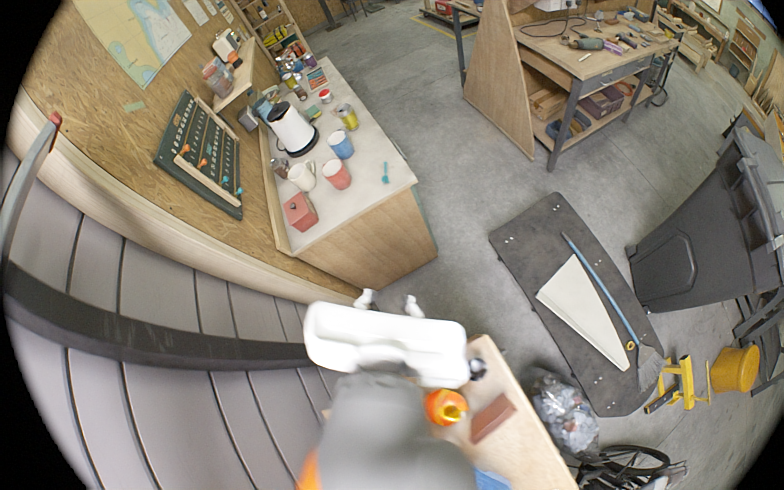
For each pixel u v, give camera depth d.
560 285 1.111
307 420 0.551
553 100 1.543
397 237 1.168
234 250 0.568
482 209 1.714
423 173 1.936
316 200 0.924
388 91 2.466
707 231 0.593
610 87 1.509
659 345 0.822
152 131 0.374
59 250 0.115
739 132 0.320
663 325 1.070
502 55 1.319
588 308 1.028
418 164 1.981
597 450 0.879
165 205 0.374
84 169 0.161
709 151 1.351
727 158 0.414
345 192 0.906
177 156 0.423
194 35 0.674
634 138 1.642
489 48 1.379
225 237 0.554
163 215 0.360
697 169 1.350
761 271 0.246
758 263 0.267
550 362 1.230
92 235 0.209
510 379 0.464
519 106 1.516
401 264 1.456
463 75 2.118
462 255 1.620
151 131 0.370
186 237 0.413
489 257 1.575
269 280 0.705
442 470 0.124
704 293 0.592
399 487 0.111
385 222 1.017
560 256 1.169
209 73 0.584
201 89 0.670
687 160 1.414
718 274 0.511
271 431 0.415
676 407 0.769
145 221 0.318
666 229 0.903
